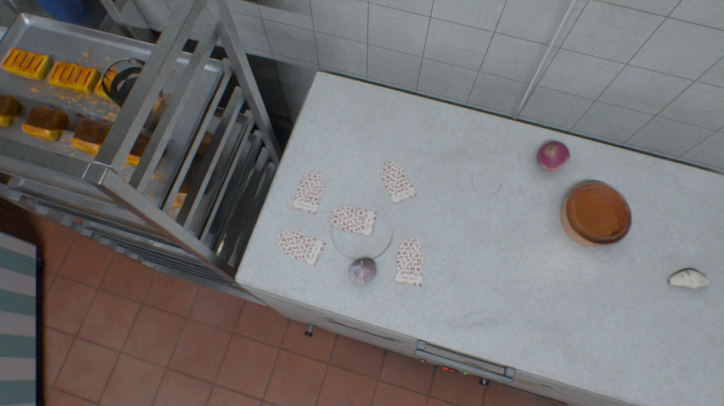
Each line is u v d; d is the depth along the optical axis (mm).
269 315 1895
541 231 1112
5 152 606
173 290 1932
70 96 907
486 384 1665
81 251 1991
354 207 1136
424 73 1291
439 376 1810
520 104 1206
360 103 1232
